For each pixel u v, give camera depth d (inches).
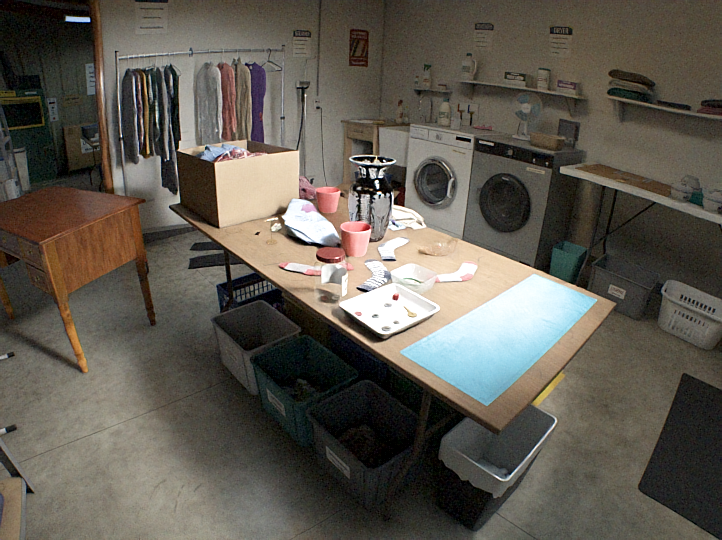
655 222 110.60
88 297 100.15
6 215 71.00
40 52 219.64
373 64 173.39
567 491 54.12
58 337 82.37
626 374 79.77
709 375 77.22
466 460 45.10
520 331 41.19
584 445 62.57
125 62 106.66
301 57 149.14
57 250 62.40
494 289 49.47
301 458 61.01
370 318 42.48
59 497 46.80
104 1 94.57
